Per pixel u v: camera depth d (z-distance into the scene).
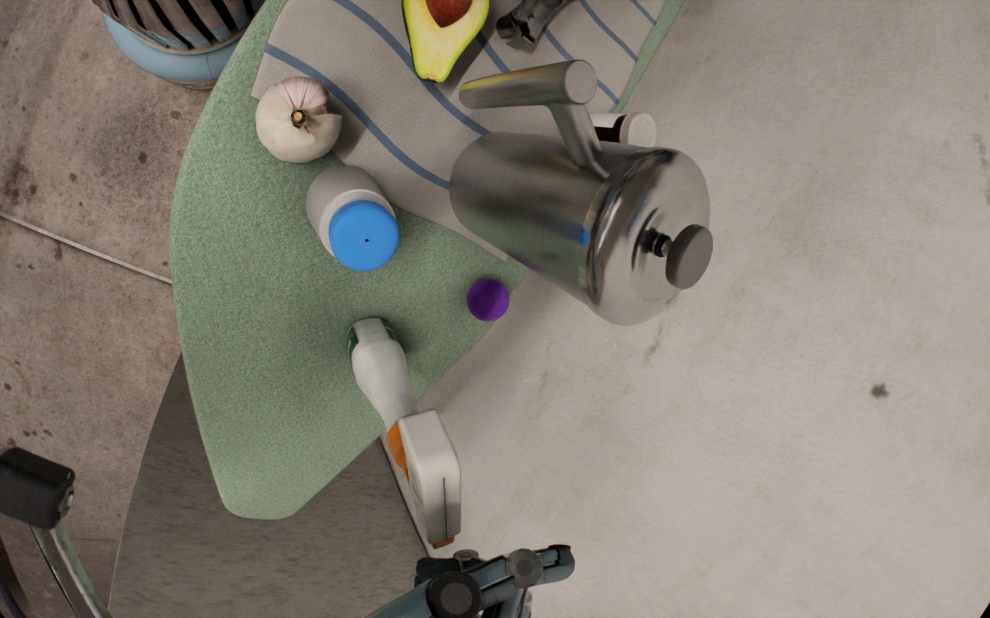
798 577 0.192
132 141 0.660
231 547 0.337
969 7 0.142
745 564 0.229
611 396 0.396
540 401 0.470
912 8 0.199
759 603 0.204
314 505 0.483
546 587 0.356
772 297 0.295
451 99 0.269
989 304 0.140
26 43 0.378
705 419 0.309
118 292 0.776
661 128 0.462
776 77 0.339
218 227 0.222
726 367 0.311
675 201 0.160
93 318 0.750
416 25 0.204
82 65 0.500
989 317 0.139
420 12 0.200
